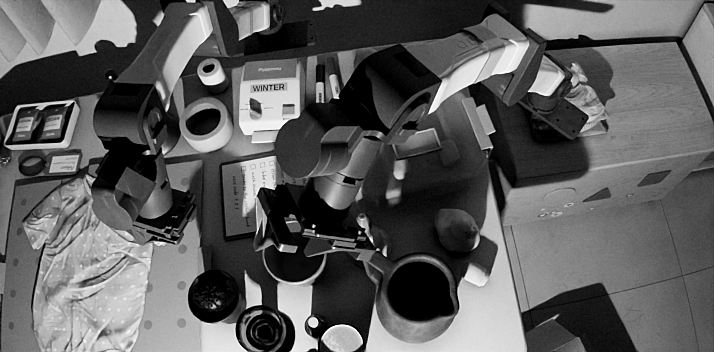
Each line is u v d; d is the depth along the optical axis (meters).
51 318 0.873
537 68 0.669
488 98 1.468
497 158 1.462
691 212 1.658
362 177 0.555
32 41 0.899
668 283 1.557
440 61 0.535
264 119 0.984
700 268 1.565
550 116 0.997
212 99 1.019
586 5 1.308
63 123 1.061
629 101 1.334
